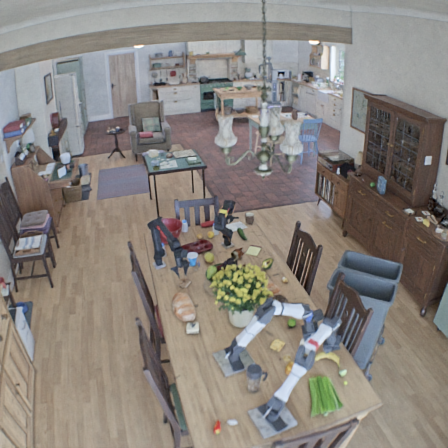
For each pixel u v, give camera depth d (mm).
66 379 2990
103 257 4693
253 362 2247
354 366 2180
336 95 9200
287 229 5203
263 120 1631
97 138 9447
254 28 4329
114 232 5233
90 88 10768
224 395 2051
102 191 6460
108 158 7996
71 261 4616
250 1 4157
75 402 2776
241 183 6597
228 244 3410
